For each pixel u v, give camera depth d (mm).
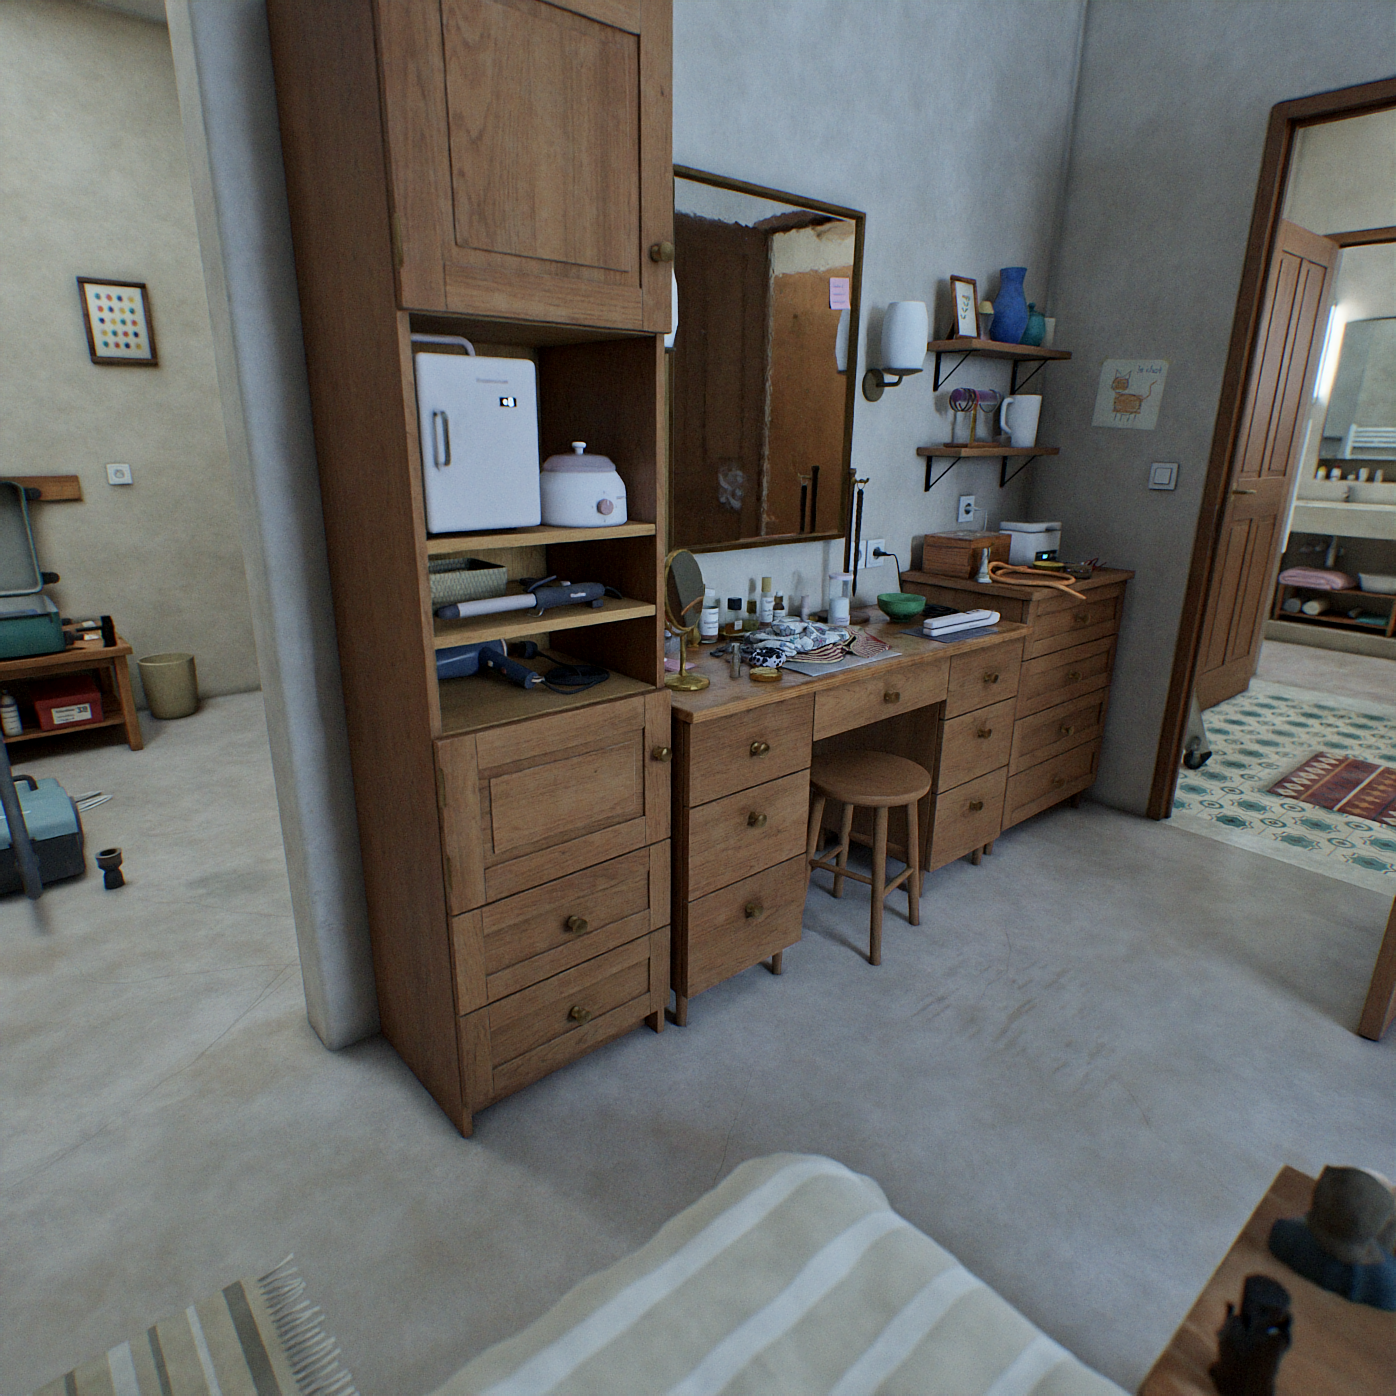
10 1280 1370
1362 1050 1925
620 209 1397
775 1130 1683
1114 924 2403
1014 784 2695
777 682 1890
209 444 3982
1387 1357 835
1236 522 3964
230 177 1400
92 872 2598
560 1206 1513
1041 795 2852
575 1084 1793
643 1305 780
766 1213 871
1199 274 2644
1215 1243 1462
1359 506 5488
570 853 1632
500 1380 719
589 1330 760
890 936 2331
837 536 2513
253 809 3032
